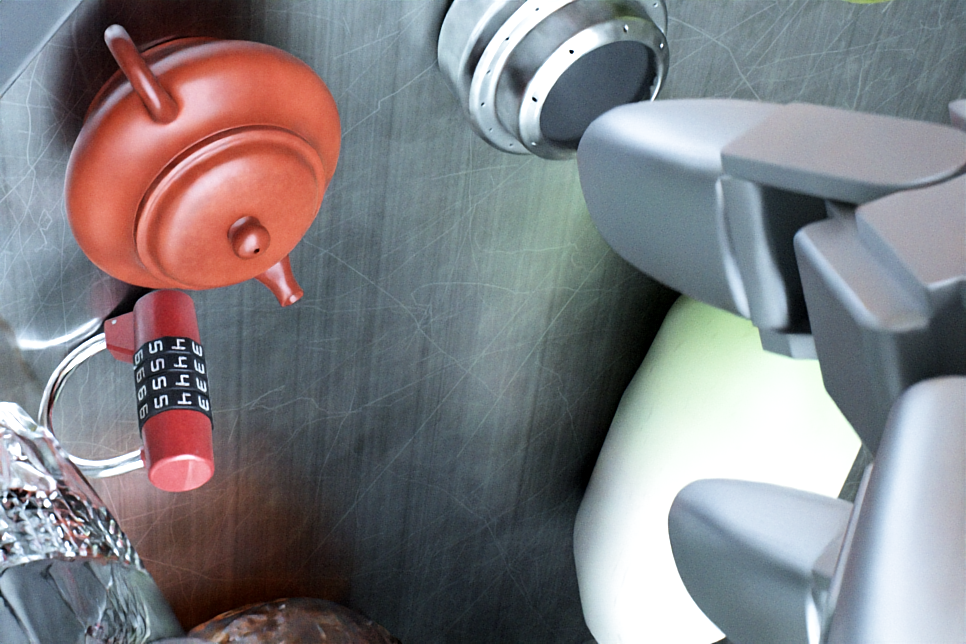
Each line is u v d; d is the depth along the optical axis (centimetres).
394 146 58.1
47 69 50.2
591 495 71.8
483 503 72.8
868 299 17.4
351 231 59.7
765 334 21.1
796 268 20.8
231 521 66.3
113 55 47.0
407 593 74.4
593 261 66.4
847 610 13.3
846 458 66.6
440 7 55.3
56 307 55.9
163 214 48.5
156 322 55.5
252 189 48.8
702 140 21.3
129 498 62.9
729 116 21.5
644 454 67.2
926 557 13.2
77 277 55.5
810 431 64.5
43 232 53.8
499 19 53.0
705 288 21.4
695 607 69.1
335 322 62.1
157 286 52.4
